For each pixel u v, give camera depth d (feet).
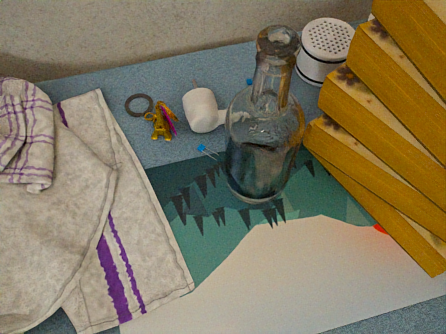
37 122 1.352
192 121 1.374
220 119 1.396
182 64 1.610
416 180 1.023
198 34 1.792
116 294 1.154
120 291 1.161
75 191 1.305
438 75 0.840
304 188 1.343
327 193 1.335
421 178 1.001
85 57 1.732
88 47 1.691
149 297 1.161
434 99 0.863
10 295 1.120
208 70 1.596
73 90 1.540
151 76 1.578
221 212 1.299
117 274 1.186
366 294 1.179
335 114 1.120
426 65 0.863
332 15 1.916
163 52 1.828
